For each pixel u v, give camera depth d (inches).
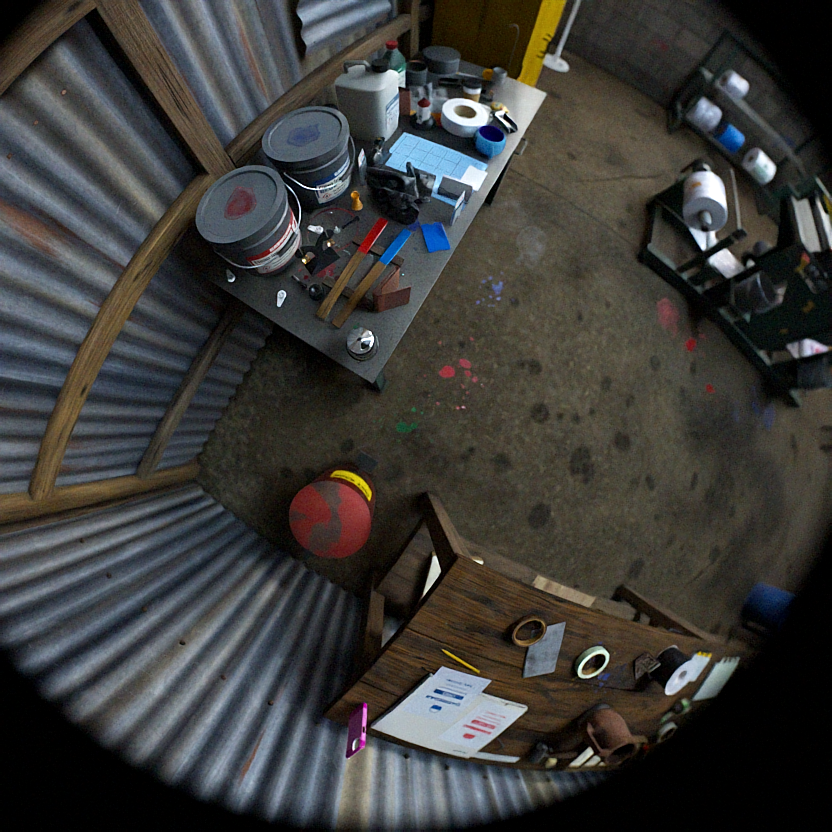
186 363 42.24
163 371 38.20
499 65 39.59
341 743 17.30
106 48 10.94
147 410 37.65
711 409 54.64
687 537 47.99
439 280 64.02
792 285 32.76
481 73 38.53
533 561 50.72
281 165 25.28
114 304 23.61
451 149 34.31
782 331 41.37
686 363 57.70
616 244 65.07
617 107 78.31
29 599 12.53
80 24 8.18
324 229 32.17
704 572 44.69
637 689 16.47
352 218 32.34
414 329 61.95
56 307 19.23
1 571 11.90
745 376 55.57
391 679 19.80
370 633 32.19
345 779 12.97
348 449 57.42
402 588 43.54
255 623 30.89
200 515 47.31
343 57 30.21
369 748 17.78
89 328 23.85
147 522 35.89
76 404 23.09
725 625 38.20
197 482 56.50
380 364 28.84
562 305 62.01
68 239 17.79
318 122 25.90
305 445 57.81
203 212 23.98
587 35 75.39
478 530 52.98
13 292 14.60
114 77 13.25
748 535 44.85
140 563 28.02
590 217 66.88
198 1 13.68
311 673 26.64
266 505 55.35
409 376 60.00
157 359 35.54
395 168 33.60
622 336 59.97
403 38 38.02
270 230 24.63
